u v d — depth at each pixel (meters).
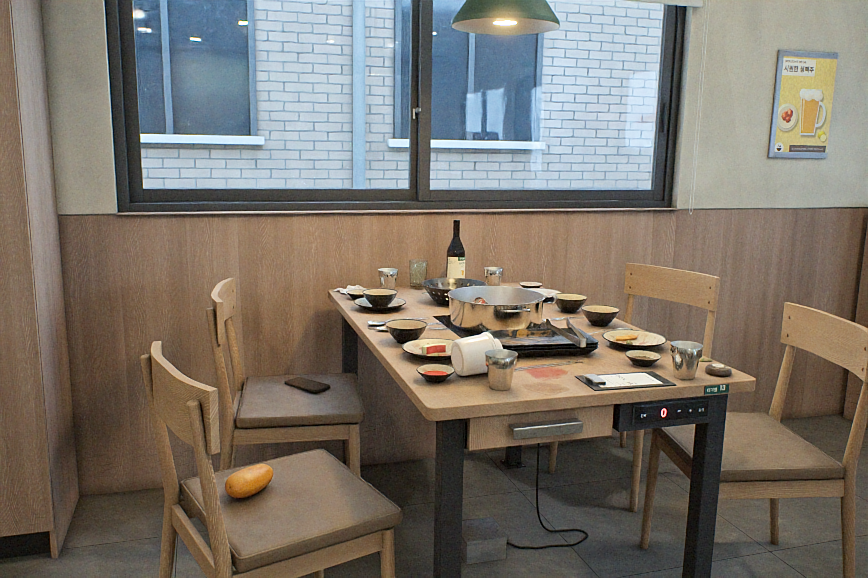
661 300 3.228
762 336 3.424
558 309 2.444
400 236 2.834
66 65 2.403
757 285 3.363
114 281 2.565
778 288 3.400
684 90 3.085
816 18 3.195
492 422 1.567
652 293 2.968
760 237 3.319
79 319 2.555
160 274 2.605
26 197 2.055
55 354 2.348
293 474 1.833
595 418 1.640
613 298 3.156
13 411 2.136
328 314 2.807
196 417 1.384
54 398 2.306
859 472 2.976
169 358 2.667
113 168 2.499
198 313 2.667
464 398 1.563
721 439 1.785
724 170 3.200
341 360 2.856
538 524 2.520
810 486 1.961
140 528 2.449
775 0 3.120
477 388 1.629
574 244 3.056
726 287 3.315
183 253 2.615
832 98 3.286
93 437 2.640
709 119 3.133
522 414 1.585
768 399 3.502
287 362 2.795
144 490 2.716
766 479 1.929
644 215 3.126
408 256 2.857
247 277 2.695
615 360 1.864
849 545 1.995
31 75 2.170
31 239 2.088
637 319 3.210
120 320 2.594
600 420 1.645
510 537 2.433
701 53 3.065
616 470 2.955
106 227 2.526
